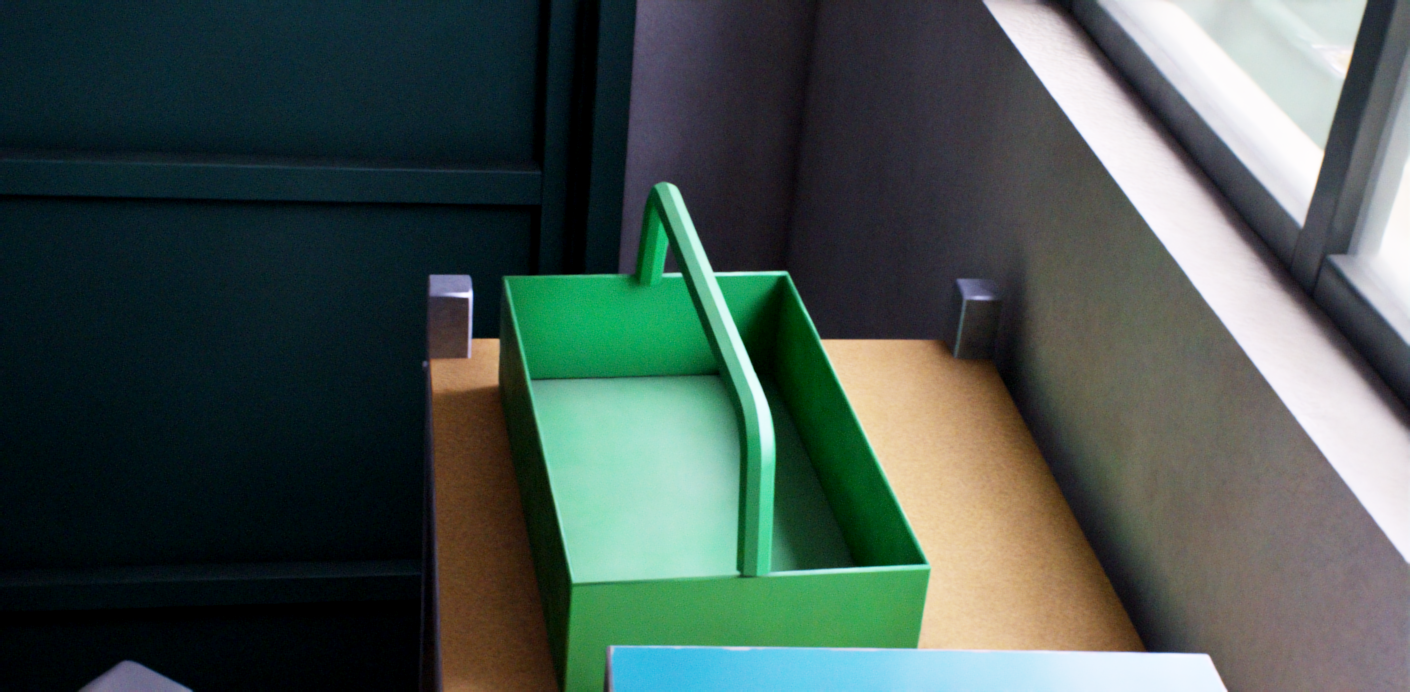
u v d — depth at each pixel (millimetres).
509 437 1508
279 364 2752
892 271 2096
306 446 2824
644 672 941
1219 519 1289
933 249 1942
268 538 2894
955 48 1873
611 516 1425
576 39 2531
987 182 1772
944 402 1615
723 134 2543
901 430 1572
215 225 2633
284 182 2575
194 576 2871
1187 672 978
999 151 1739
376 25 2526
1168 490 1370
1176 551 1357
